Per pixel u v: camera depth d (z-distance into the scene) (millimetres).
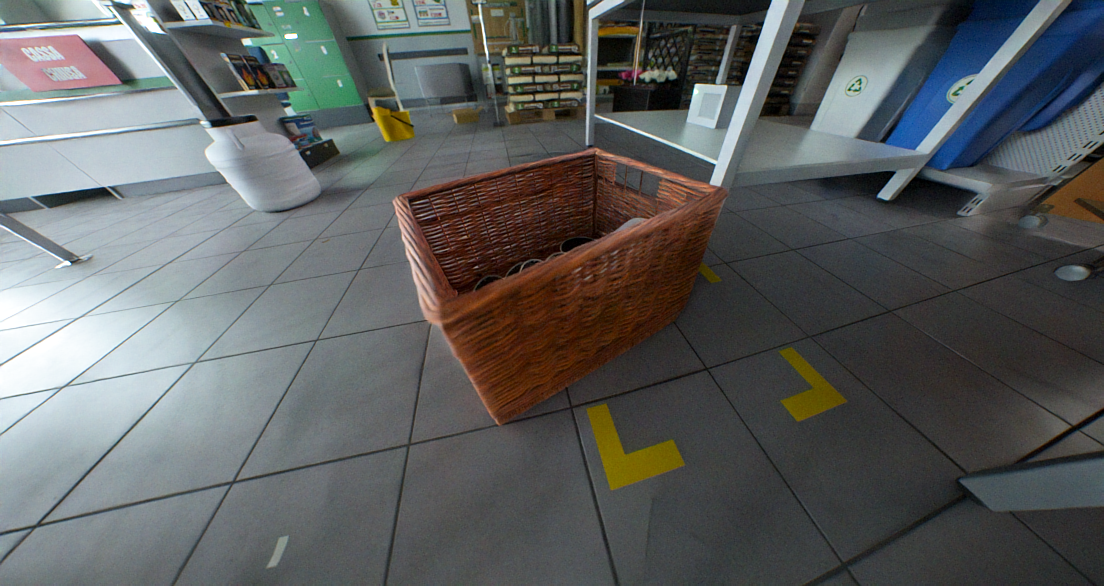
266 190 1118
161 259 906
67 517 327
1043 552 273
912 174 975
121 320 648
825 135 1168
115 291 756
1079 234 841
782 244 833
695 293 666
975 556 276
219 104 1525
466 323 254
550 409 452
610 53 4460
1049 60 723
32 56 1082
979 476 306
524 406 439
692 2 1244
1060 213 826
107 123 1331
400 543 314
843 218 970
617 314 426
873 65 1124
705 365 506
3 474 366
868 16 1088
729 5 1289
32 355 559
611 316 421
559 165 597
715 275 717
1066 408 395
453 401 466
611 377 495
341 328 608
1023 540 282
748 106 623
